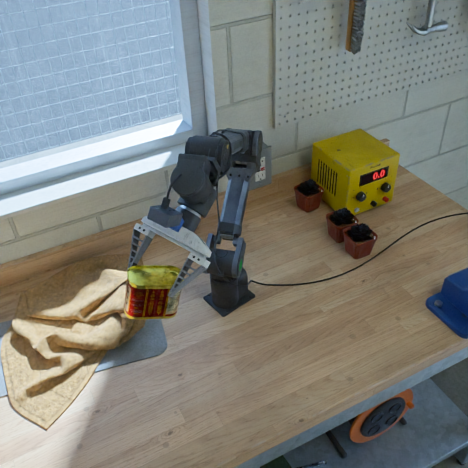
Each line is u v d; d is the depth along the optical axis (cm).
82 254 139.1
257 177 147.5
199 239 91.1
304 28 131.9
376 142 146.8
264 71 135.5
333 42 138.3
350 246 133.7
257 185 149.6
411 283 127.0
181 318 122.3
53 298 127.9
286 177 157.2
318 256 136.4
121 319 119.3
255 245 141.2
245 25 126.0
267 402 103.8
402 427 173.0
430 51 155.9
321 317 120.2
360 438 161.9
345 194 141.6
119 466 95.2
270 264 135.0
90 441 99.3
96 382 109.7
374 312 120.5
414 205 151.2
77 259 139.3
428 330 115.6
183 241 91.5
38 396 107.3
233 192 121.1
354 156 141.6
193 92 136.9
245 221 149.6
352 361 110.3
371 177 141.3
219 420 101.3
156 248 142.5
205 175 87.9
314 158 150.2
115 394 107.1
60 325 121.7
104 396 106.9
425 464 163.0
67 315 121.3
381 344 113.3
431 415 175.8
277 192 159.0
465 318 115.9
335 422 116.4
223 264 115.2
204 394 106.0
